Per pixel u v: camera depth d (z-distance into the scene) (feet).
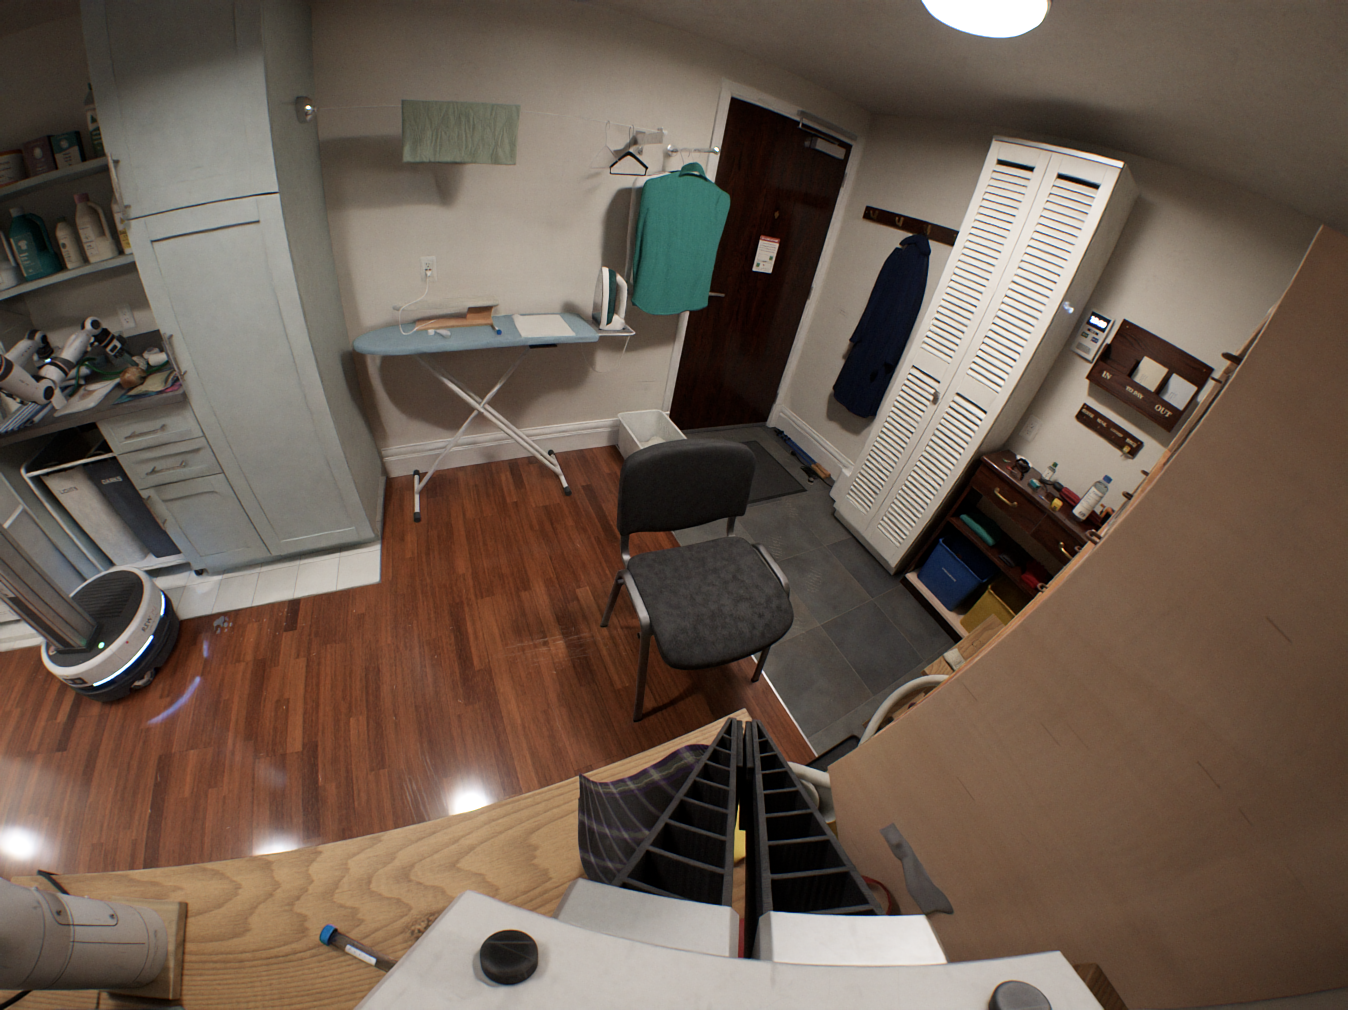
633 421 8.488
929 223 5.744
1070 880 0.665
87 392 2.890
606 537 6.767
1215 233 2.341
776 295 8.038
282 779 3.225
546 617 5.466
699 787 0.298
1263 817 0.308
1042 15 1.543
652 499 4.315
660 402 8.691
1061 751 0.743
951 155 5.019
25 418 2.395
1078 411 4.417
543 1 3.462
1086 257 3.285
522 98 4.241
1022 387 4.546
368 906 1.074
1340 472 0.248
